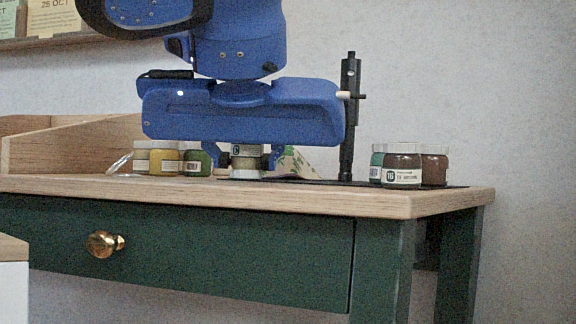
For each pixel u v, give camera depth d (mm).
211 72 636
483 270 864
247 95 677
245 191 604
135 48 1116
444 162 707
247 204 603
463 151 867
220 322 1068
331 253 591
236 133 707
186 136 721
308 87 669
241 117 692
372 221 568
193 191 631
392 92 909
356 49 929
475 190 735
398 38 899
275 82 684
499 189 848
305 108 673
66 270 747
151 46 1100
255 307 1036
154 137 730
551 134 811
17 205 779
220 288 650
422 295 906
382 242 565
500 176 846
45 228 759
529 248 834
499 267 853
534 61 815
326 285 596
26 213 773
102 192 685
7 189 753
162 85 693
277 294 620
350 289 589
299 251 607
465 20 853
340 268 588
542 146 818
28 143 794
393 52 904
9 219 787
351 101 773
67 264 746
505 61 832
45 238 760
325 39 951
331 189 594
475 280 832
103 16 568
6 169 773
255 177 754
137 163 870
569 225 808
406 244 567
